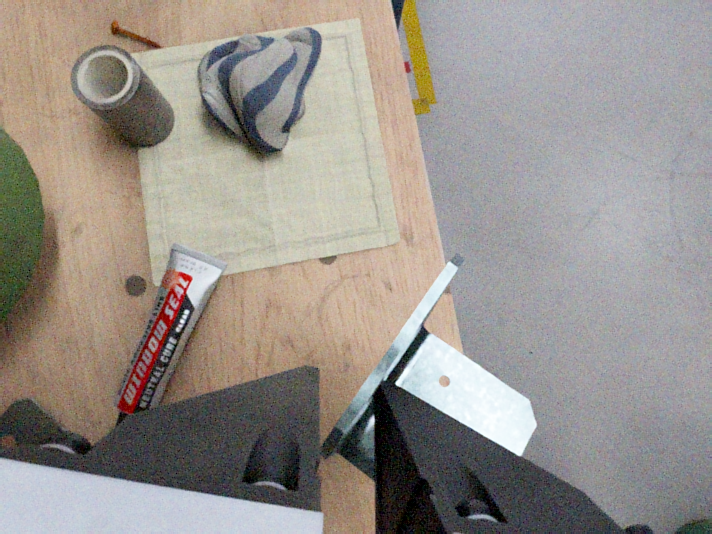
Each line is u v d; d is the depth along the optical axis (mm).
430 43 1249
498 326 1176
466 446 83
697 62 1285
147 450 57
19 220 203
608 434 1160
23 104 267
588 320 1189
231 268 262
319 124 273
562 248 1206
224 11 280
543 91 1251
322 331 262
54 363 253
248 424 72
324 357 261
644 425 1167
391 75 281
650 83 1270
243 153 269
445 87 1237
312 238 266
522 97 1245
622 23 1285
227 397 81
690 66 1282
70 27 274
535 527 59
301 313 263
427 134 1220
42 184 263
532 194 1217
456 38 1254
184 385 255
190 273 247
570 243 1208
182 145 268
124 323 257
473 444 85
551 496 69
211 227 264
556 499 68
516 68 1254
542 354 1174
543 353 1174
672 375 1185
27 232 207
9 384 250
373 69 280
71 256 260
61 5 275
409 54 1242
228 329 260
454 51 1250
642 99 1263
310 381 102
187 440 62
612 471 1151
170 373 243
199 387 256
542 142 1234
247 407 79
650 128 1255
